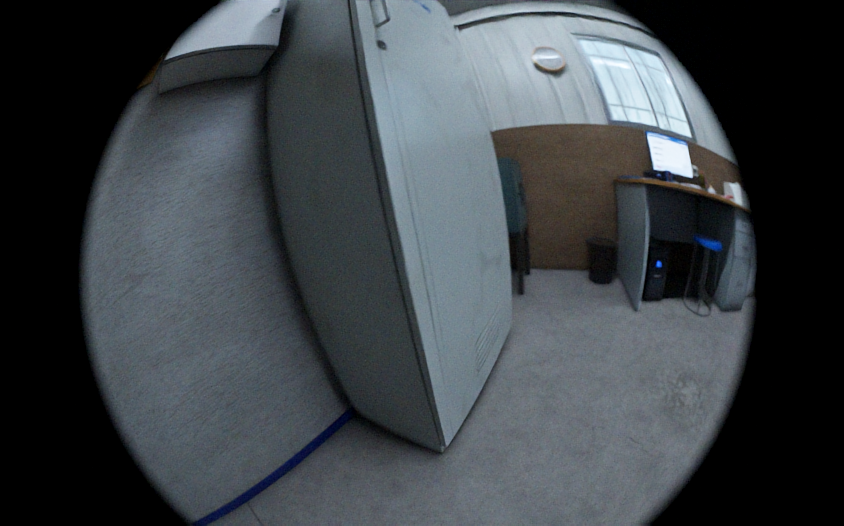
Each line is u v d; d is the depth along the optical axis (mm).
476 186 596
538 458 439
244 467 345
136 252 178
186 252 314
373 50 238
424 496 411
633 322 799
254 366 468
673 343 512
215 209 371
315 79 290
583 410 529
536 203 1587
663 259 741
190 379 295
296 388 574
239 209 430
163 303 256
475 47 1256
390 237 346
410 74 327
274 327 532
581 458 367
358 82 256
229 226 412
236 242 434
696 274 728
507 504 327
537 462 427
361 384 606
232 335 423
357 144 306
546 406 616
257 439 422
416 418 523
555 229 1575
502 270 835
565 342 890
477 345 636
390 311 403
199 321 345
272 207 511
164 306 258
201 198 330
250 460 374
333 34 221
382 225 340
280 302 551
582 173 1271
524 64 1146
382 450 593
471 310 577
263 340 501
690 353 382
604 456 325
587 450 382
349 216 371
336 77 268
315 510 340
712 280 472
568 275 1530
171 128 180
